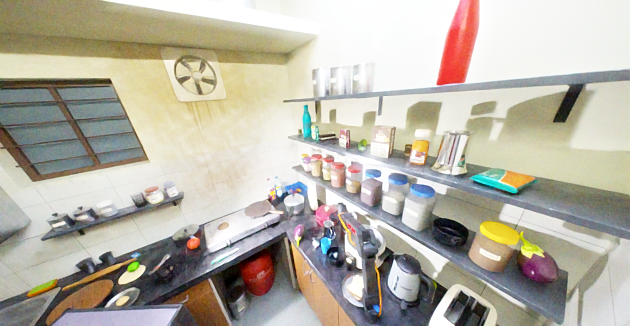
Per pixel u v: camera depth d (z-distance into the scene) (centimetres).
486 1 55.9
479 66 61.2
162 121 126.2
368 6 87.1
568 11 45.2
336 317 111.2
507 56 55.5
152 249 137.4
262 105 163.9
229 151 158.7
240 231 136.1
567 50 46.8
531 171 58.0
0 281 104.7
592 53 44.2
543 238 60.0
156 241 145.8
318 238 125.2
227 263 122.0
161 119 125.6
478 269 60.4
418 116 82.2
